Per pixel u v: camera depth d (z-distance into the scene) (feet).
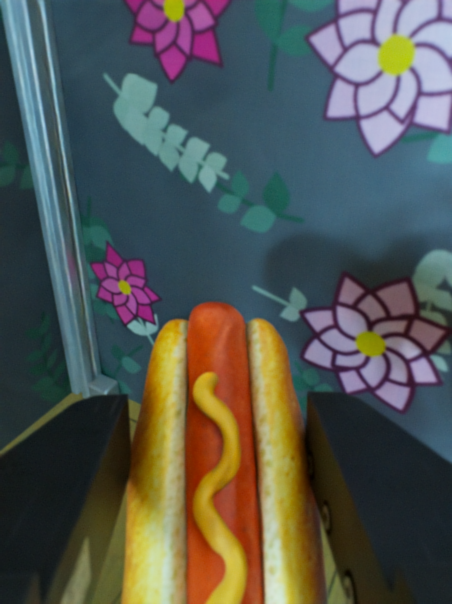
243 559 0.373
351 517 0.313
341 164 0.755
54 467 0.344
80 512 0.298
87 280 1.184
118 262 1.108
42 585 0.245
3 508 0.302
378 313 0.844
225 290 0.990
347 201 0.778
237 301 0.988
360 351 0.898
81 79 0.922
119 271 1.121
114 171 0.988
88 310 1.220
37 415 1.254
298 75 0.725
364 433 0.391
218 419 0.418
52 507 0.303
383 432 0.393
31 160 0.999
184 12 0.765
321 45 0.690
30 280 1.102
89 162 1.010
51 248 1.103
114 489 0.396
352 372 0.930
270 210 0.854
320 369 0.965
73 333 1.216
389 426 0.403
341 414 0.421
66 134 0.994
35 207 1.055
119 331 1.225
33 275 1.106
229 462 0.402
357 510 0.301
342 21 0.664
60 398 1.319
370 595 0.275
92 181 1.031
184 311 1.077
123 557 0.961
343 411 0.427
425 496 0.315
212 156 0.860
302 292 0.901
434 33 0.619
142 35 0.818
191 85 0.817
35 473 0.337
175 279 1.045
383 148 0.714
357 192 0.763
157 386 0.473
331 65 0.696
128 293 1.141
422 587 0.220
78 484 0.325
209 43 0.769
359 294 0.845
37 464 0.348
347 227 0.798
